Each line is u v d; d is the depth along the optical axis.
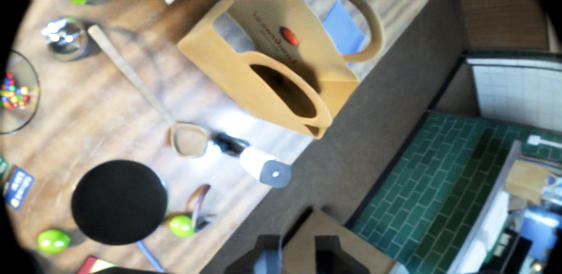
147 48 0.488
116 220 0.510
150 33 0.484
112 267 0.110
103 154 0.482
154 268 0.585
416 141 2.598
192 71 0.545
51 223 0.446
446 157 2.273
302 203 2.064
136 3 0.458
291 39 0.485
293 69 0.591
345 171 2.269
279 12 0.433
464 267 1.533
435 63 2.741
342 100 0.460
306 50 0.485
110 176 0.493
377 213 2.308
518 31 2.386
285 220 2.002
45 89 0.404
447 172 2.171
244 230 1.810
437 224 1.929
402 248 1.965
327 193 2.201
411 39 2.412
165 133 0.541
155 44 0.494
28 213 0.417
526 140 1.898
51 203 0.441
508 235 3.027
